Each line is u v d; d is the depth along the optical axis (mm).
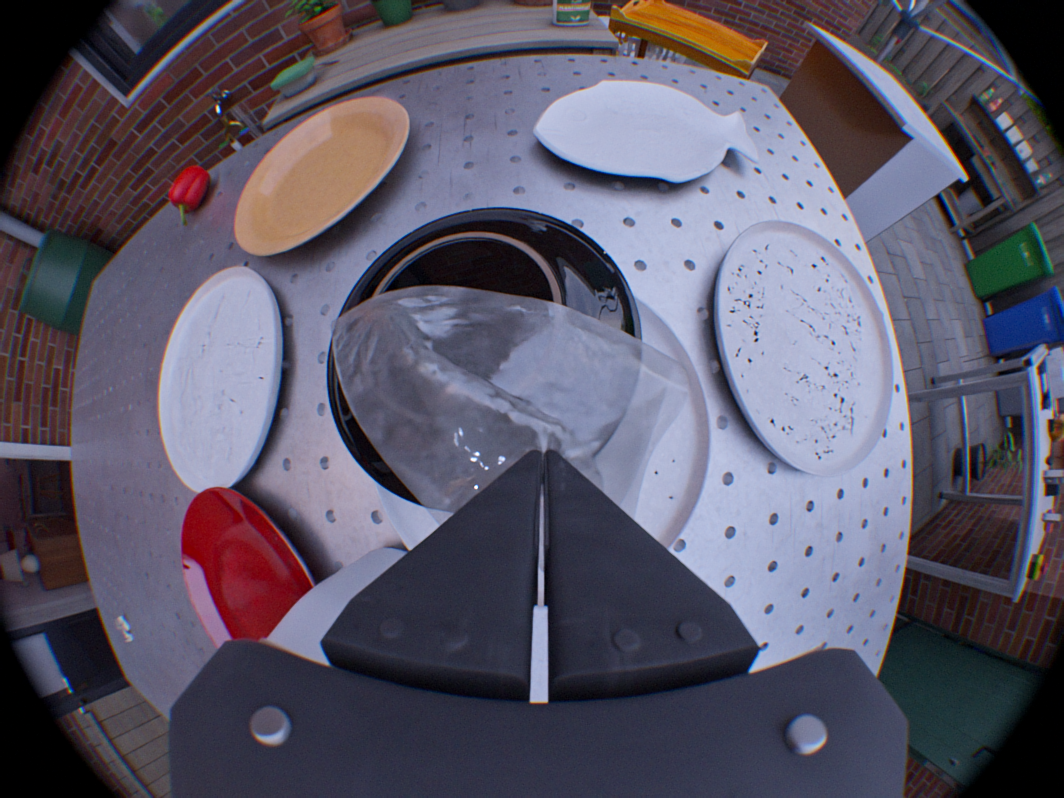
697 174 257
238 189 302
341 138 293
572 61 320
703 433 229
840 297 252
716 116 272
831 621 216
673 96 281
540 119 267
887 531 226
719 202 277
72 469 251
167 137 414
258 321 259
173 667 202
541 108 297
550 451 162
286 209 280
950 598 450
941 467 951
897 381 249
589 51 431
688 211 275
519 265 218
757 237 259
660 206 275
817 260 257
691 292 263
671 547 214
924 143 289
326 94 398
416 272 227
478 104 301
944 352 1039
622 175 281
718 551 235
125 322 286
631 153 273
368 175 281
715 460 245
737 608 226
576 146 272
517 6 426
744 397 241
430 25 419
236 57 334
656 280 265
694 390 236
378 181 249
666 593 54
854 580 221
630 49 1109
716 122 275
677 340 233
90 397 272
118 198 440
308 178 286
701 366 255
